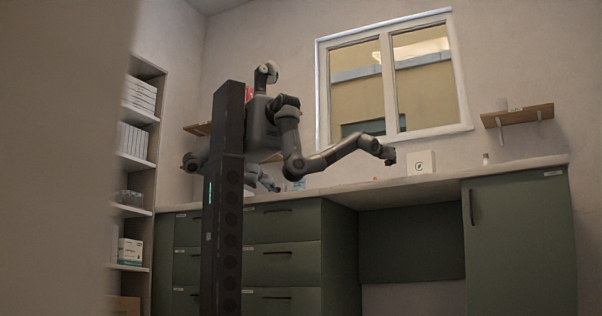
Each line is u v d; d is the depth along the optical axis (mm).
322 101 3222
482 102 2603
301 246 2354
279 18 3541
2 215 247
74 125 308
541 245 1782
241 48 3657
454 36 2846
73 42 312
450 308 2410
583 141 2246
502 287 1823
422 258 2506
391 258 2595
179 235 2777
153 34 3351
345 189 2291
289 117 1959
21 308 247
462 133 2624
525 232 1832
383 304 2607
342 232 2542
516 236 1848
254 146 2036
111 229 326
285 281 2349
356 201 2498
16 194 259
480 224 1942
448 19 2894
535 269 1770
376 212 2711
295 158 1883
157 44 3380
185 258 2711
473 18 2748
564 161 1794
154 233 2889
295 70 3334
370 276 2629
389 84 3000
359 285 2658
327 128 3152
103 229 319
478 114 2600
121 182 2900
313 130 3135
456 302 2402
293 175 1872
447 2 2865
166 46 3468
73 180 302
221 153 1951
